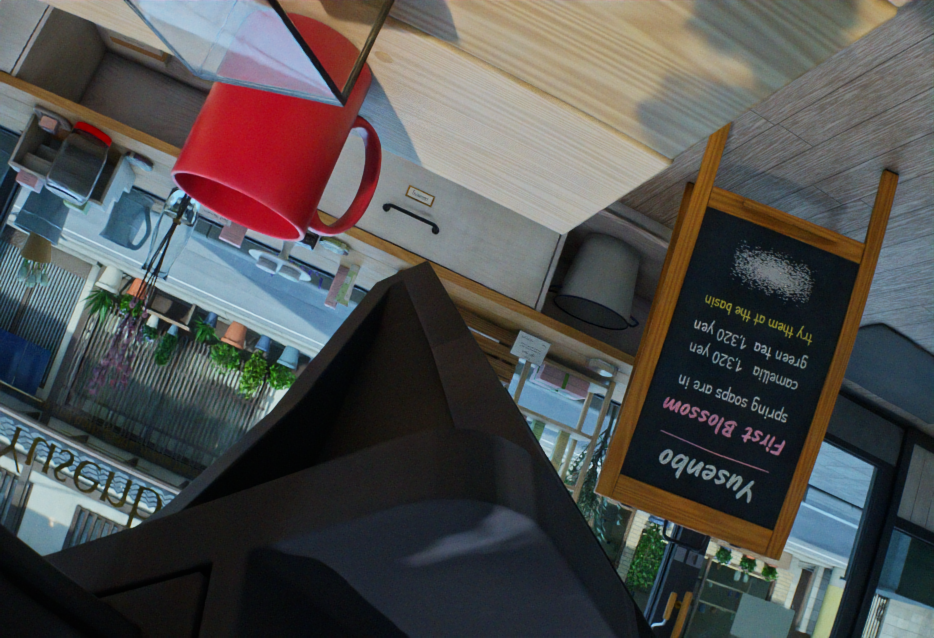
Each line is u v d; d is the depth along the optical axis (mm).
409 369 103
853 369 2797
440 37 351
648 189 2124
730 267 1574
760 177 1801
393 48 377
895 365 2561
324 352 108
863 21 227
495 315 2250
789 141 1600
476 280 2108
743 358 1568
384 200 2067
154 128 2429
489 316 2293
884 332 2324
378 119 471
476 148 458
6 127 2362
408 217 2078
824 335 1538
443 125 444
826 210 1806
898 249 1815
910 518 3149
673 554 2819
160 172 2149
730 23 261
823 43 248
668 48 292
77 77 2262
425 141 477
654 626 2766
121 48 2219
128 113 2410
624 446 1602
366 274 2405
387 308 119
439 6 326
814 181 1706
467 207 2122
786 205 1874
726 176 1870
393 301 119
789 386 1550
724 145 1573
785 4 238
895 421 3162
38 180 2043
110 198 2146
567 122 384
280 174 370
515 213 2155
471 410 65
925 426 3092
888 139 1421
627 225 2242
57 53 2041
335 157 404
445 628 52
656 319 1594
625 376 2348
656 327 1594
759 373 1561
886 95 1298
